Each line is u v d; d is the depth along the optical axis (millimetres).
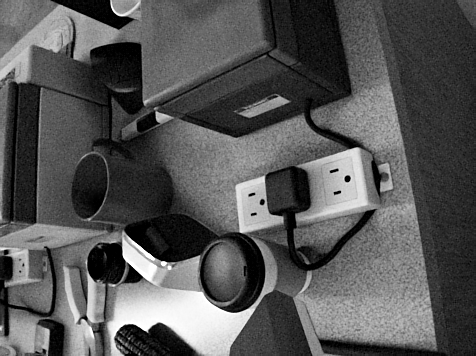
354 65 466
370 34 459
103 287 656
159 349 540
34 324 780
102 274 597
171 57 426
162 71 431
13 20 3357
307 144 488
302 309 102
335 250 442
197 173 582
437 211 456
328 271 451
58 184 617
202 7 410
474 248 545
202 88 419
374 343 409
